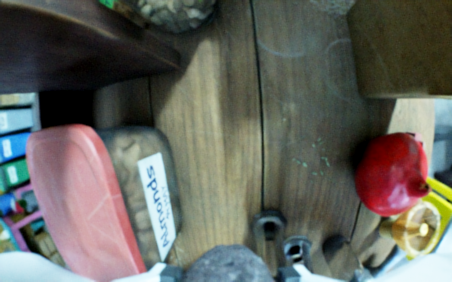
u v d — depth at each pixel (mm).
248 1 169
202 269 77
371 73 131
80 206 118
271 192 211
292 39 169
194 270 78
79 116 224
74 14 59
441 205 213
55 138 108
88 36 80
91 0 67
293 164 198
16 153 1266
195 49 193
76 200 118
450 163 700
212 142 213
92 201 113
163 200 187
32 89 137
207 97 203
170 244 196
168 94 211
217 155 215
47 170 122
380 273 160
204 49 191
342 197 193
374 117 166
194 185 230
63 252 152
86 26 70
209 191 227
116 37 94
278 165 202
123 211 114
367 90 144
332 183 192
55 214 135
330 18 153
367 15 108
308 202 203
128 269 123
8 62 61
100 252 127
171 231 200
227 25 180
